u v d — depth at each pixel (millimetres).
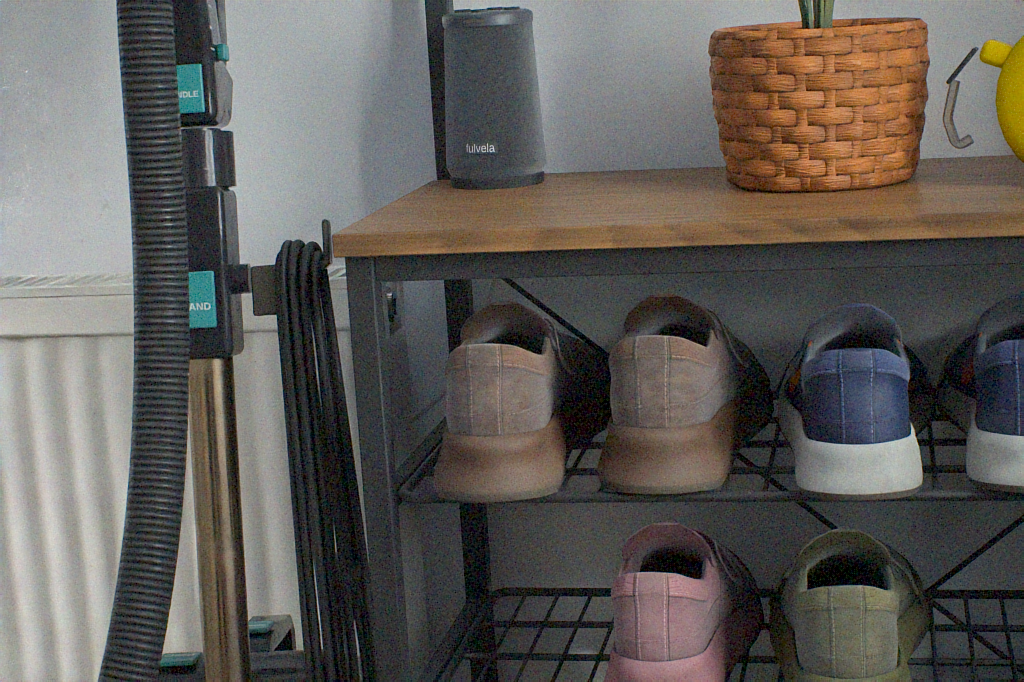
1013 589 1554
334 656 1371
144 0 1223
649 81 1525
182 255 1249
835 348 1365
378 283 1277
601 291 1568
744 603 1448
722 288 1549
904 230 1181
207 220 1327
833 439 1210
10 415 1590
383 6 1554
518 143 1440
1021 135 1252
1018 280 1502
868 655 1242
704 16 1506
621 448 1258
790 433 1345
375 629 1318
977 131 1485
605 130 1540
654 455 1245
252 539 1572
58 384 1581
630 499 1266
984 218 1170
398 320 1560
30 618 1627
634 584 1295
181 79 1315
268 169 1602
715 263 1223
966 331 1518
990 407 1216
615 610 1320
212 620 1351
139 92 1226
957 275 1511
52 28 1612
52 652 1634
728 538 1591
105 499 1593
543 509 1617
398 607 1312
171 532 1226
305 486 1349
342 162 1588
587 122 1542
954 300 1515
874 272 1523
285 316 1329
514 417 1256
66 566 1610
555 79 1539
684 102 1523
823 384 1211
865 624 1243
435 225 1264
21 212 1652
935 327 1522
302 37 1572
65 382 1580
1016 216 1166
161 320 1239
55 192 1642
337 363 1373
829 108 1284
